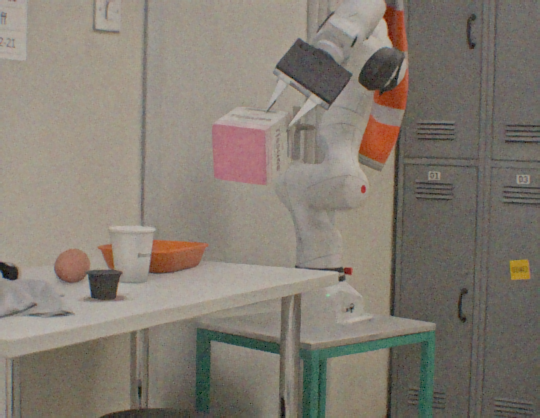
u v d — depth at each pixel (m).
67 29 2.338
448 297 3.739
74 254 2.038
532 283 3.601
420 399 2.913
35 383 2.311
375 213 3.711
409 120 3.773
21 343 1.501
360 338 2.704
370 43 2.447
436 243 3.749
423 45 3.735
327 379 3.446
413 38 3.751
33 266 2.289
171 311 1.803
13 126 2.215
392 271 3.858
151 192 2.607
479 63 3.647
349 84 2.878
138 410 2.307
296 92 3.328
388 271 3.829
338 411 3.553
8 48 2.187
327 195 2.782
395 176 3.836
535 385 3.612
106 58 2.456
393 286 3.872
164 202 2.779
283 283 2.122
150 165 2.598
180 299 1.884
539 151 3.569
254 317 2.938
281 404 2.298
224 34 2.972
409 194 3.786
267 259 3.233
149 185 2.599
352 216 3.563
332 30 2.309
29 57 2.243
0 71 2.174
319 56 2.336
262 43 3.143
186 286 2.046
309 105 2.296
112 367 2.534
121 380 2.566
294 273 2.277
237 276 2.208
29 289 1.759
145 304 1.819
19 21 2.209
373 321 2.915
